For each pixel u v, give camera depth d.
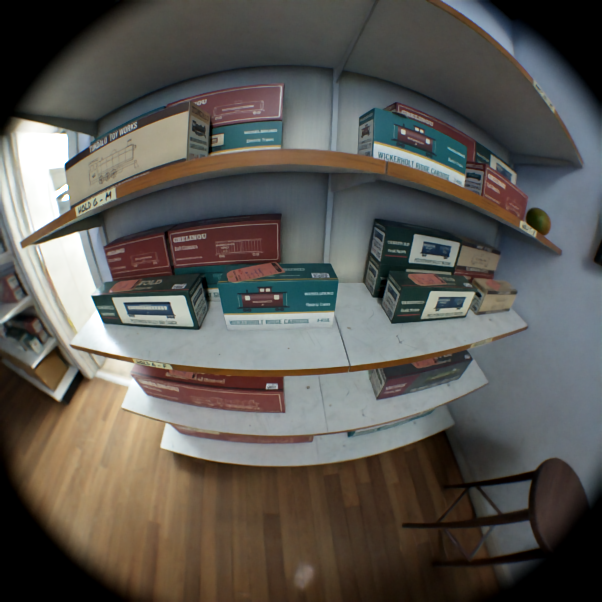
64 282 0.720
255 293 0.423
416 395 0.718
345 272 0.679
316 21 0.116
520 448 0.365
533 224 0.334
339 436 0.932
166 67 0.164
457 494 0.549
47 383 0.533
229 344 0.431
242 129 0.330
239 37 0.144
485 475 0.490
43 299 0.518
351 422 0.641
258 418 0.639
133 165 0.219
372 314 0.546
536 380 0.406
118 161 0.201
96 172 0.192
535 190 0.362
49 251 0.534
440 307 0.503
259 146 0.361
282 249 0.616
